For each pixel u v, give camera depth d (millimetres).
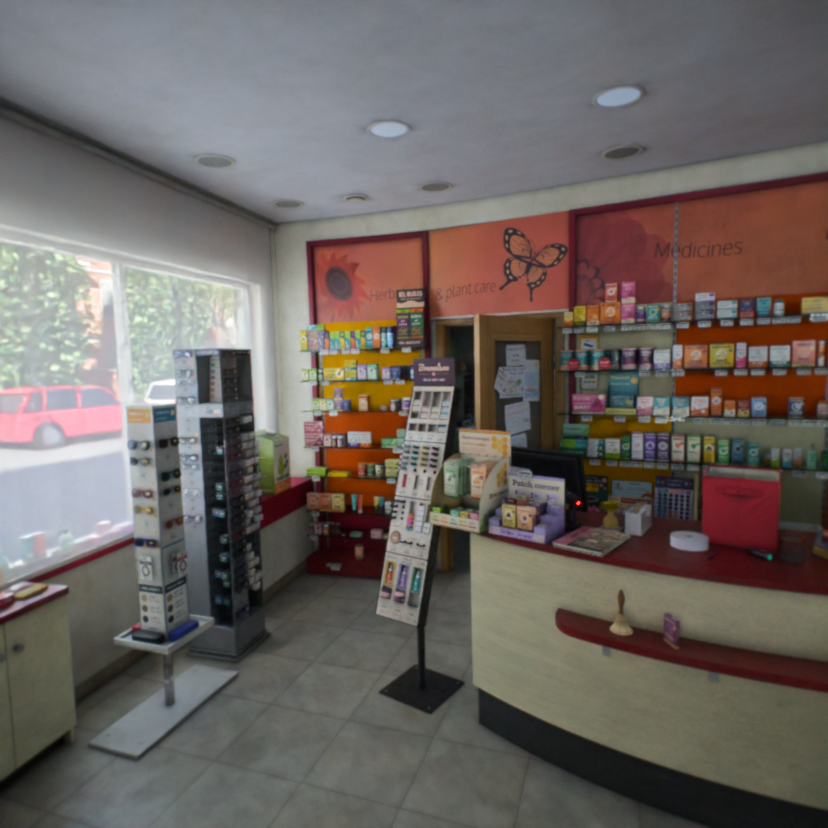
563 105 2812
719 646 2089
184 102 2678
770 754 2067
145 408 2815
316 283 4949
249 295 4656
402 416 4851
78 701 3123
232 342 4424
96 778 2544
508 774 2494
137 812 2344
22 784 2524
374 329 4597
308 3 1969
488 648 2730
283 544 4642
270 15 2031
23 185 2761
